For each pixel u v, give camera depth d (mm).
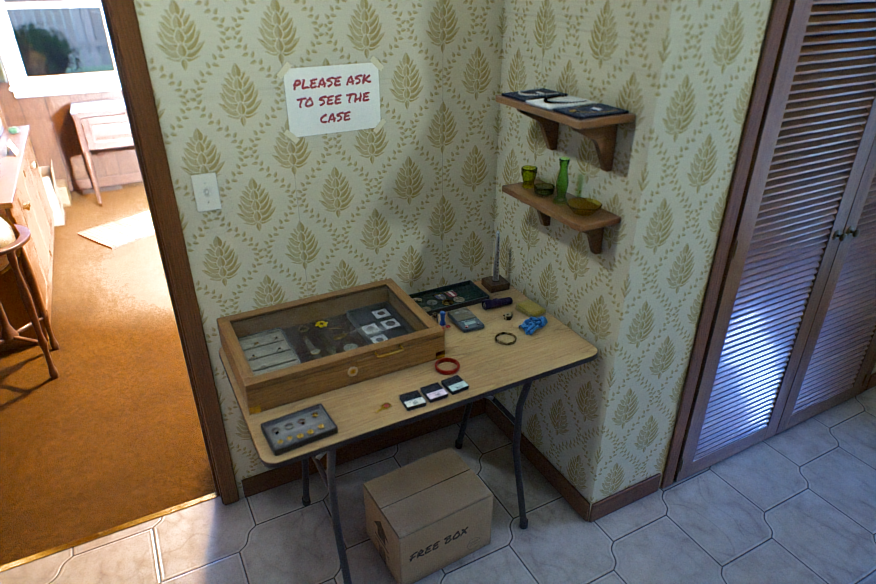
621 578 2083
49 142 5340
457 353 1949
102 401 2916
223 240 1934
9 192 3144
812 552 2175
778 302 2241
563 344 1995
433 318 2091
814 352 2551
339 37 1840
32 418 2808
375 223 2163
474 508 2068
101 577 2085
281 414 1687
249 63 1753
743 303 2134
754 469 2529
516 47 2038
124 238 4579
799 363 2518
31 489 2431
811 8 1686
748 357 2325
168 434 2714
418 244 2286
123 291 3883
